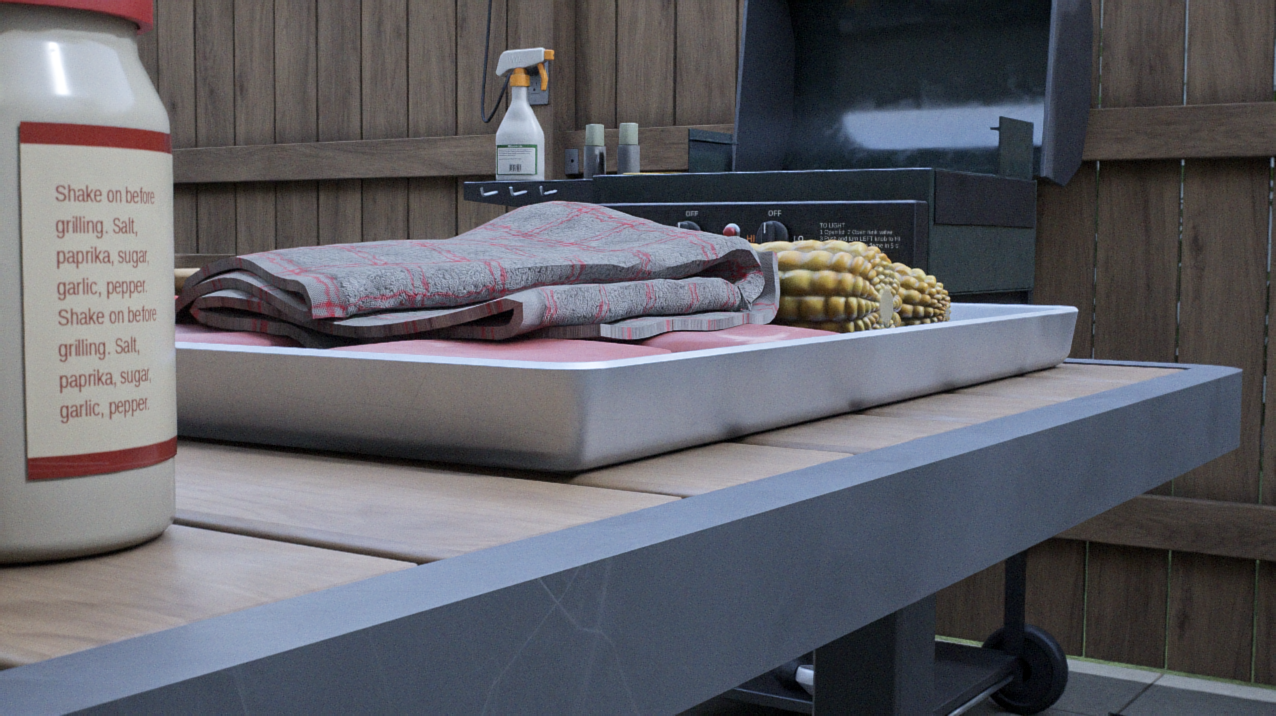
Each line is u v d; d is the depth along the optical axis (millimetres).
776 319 566
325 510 288
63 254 233
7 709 162
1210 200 2600
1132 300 2684
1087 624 2764
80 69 237
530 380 327
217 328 492
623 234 564
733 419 384
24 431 232
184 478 326
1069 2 2496
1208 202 2602
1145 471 506
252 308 465
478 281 480
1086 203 2718
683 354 357
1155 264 2658
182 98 4004
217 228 3962
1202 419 568
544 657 232
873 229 2077
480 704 219
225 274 491
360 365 352
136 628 199
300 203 3788
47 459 234
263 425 373
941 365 506
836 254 563
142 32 263
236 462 350
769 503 296
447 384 339
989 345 544
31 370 232
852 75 2852
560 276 500
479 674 219
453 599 215
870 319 559
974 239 2222
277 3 3791
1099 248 2710
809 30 2888
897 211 2056
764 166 2839
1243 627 2613
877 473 336
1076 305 2739
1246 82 2556
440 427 343
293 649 188
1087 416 450
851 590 321
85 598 216
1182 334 2640
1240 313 2585
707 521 277
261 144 3853
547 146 3257
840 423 434
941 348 503
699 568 269
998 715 2525
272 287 463
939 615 2921
